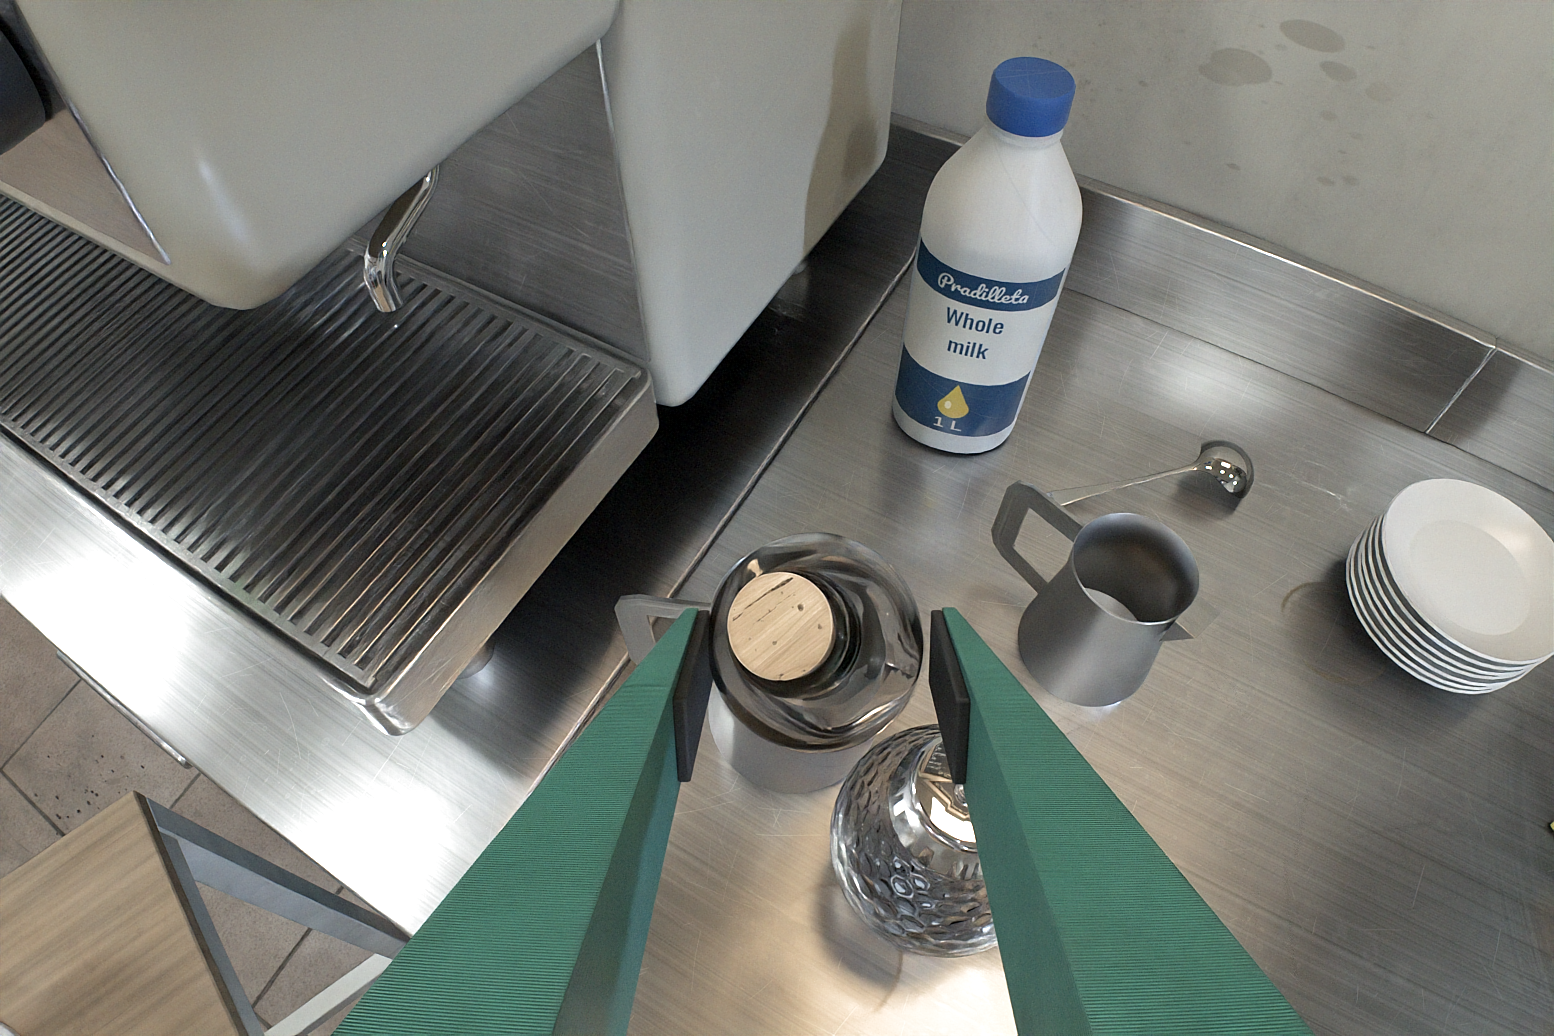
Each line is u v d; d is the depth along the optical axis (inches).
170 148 7.81
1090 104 23.34
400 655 17.12
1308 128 20.73
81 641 20.75
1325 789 18.62
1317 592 21.27
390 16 9.20
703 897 17.67
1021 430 24.05
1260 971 2.91
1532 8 16.00
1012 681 5.14
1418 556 19.58
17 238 22.38
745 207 18.75
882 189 27.82
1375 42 18.45
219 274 9.02
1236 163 22.40
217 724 19.63
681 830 18.39
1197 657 20.38
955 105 25.46
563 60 12.10
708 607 16.25
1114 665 18.36
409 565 16.48
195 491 17.45
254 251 9.08
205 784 54.45
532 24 11.13
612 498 22.94
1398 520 19.79
